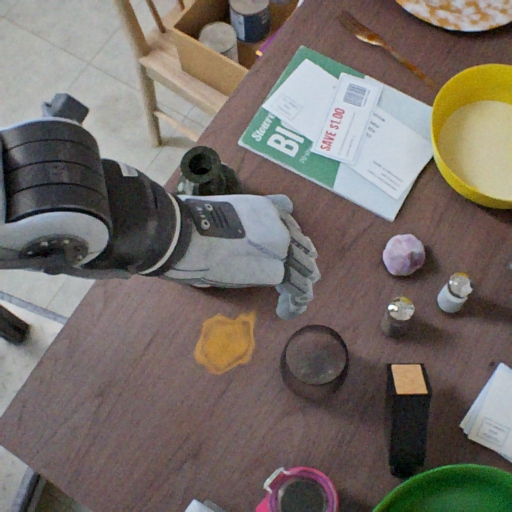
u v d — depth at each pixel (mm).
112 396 1158
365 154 1251
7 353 1771
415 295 1193
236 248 610
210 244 596
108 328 1188
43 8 2248
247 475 1120
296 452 1128
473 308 1185
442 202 1236
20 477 1687
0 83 2176
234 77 1531
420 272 1203
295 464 1123
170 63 1657
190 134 1881
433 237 1219
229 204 628
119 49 2197
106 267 545
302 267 660
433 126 1201
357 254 1214
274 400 1151
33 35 2221
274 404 1150
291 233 658
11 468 1693
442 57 1313
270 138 1265
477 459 1118
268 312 1190
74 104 600
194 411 1149
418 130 1264
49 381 1166
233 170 1174
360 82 1288
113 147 2106
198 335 1182
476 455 1120
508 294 1190
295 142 1262
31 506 1746
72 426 1145
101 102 2148
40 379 1167
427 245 1215
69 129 510
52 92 2162
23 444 1138
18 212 478
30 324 1789
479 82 1224
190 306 1195
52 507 1833
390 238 1220
